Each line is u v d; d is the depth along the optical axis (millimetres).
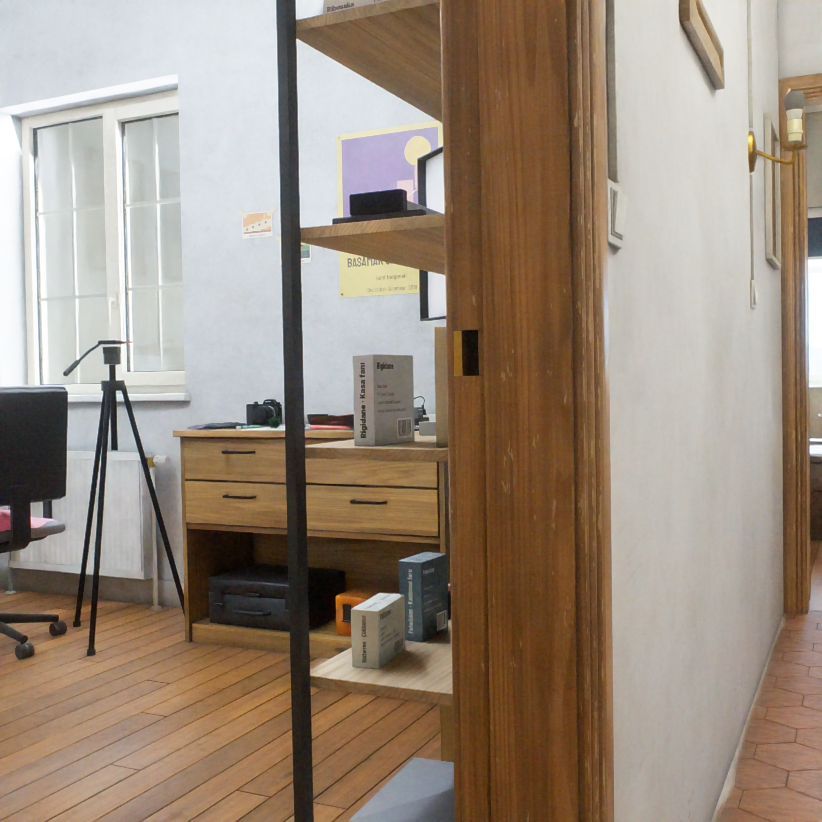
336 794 2279
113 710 2899
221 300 4102
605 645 1164
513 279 1139
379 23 1561
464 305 1179
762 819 2102
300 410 1593
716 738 2168
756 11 3093
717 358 2203
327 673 1626
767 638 3281
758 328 3049
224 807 2218
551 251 1118
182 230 4177
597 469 1147
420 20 1551
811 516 5622
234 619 3613
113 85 4315
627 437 1370
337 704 2921
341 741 2618
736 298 2534
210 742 2627
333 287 3869
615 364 1307
